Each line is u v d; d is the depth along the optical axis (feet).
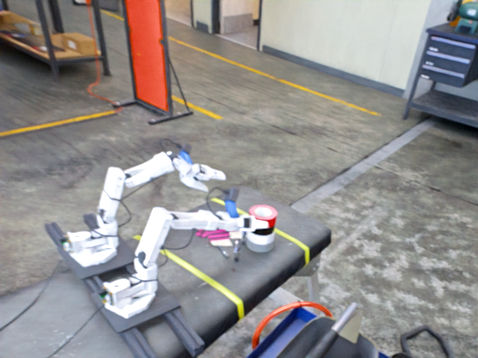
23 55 15.890
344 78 19.723
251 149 12.692
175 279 4.222
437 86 17.722
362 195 11.339
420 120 16.625
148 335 3.647
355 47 18.930
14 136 11.239
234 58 19.988
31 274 7.553
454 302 8.369
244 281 4.323
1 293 7.157
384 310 7.916
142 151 11.626
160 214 3.453
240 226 4.008
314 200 10.803
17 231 8.392
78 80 14.909
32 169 10.168
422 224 10.540
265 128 14.098
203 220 3.712
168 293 3.894
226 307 4.048
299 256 4.854
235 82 17.351
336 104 16.939
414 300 8.253
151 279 3.675
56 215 8.927
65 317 3.704
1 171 9.930
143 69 13.280
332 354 4.059
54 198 9.384
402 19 17.475
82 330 3.619
